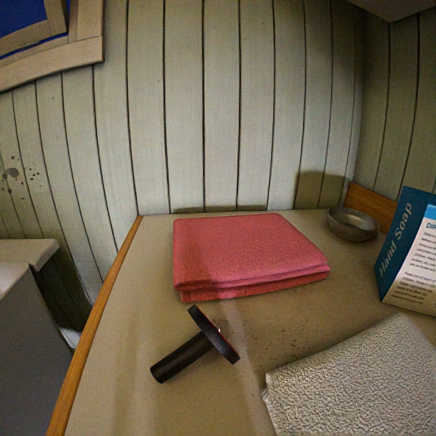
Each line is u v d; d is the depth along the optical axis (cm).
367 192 45.3
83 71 34.3
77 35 28.8
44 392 26.9
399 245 20.6
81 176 45.3
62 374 35.4
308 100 42.3
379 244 35.8
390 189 38.5
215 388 14.7
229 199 52.2
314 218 49.0
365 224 41.5
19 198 44.9
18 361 23.0
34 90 33.7
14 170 41.0
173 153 45.8
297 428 8.6
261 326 21.2
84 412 11.0
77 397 12.1
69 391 12.4
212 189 50.6
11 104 33.6
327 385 10.9
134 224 46.2
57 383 32.3
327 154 49.0
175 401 13.4
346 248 35.4
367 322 19.2
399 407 7.5
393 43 26.2
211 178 49.3
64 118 38.6
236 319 22.4
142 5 29.1
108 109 39.4
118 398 13.0
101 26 29.1
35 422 20.8
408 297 18.7
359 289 24.8
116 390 13.7
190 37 34.1
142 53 34.7
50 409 26.5
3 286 34.4
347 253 33.8
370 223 40.1
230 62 37.5
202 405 13.1
